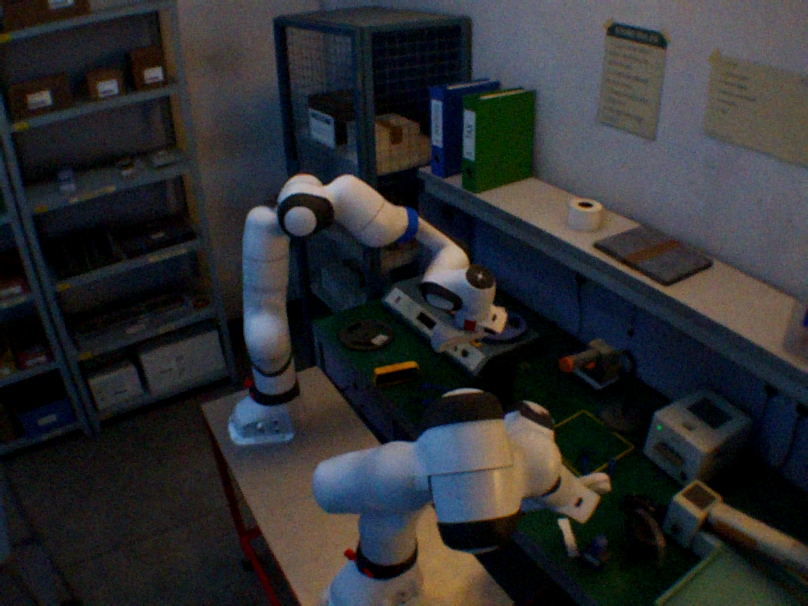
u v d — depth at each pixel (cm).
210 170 308.4
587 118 180.6
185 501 251.1
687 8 138.3
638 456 157.7
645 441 162.3
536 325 213.9
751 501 139.8
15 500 159.8
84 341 273.3
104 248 271.9
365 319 221.1
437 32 225.3
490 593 124.4
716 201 150.3
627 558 130.1
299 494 151.1
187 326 310.4
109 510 245.3
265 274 145.9
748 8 123.9
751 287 141.3
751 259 145.8
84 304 300.6
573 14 171.0
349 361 201.1
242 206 326.5
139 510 246.0
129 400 294.0
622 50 160.5
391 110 270.2
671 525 131.5
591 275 160.5
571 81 181.0
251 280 147.3
